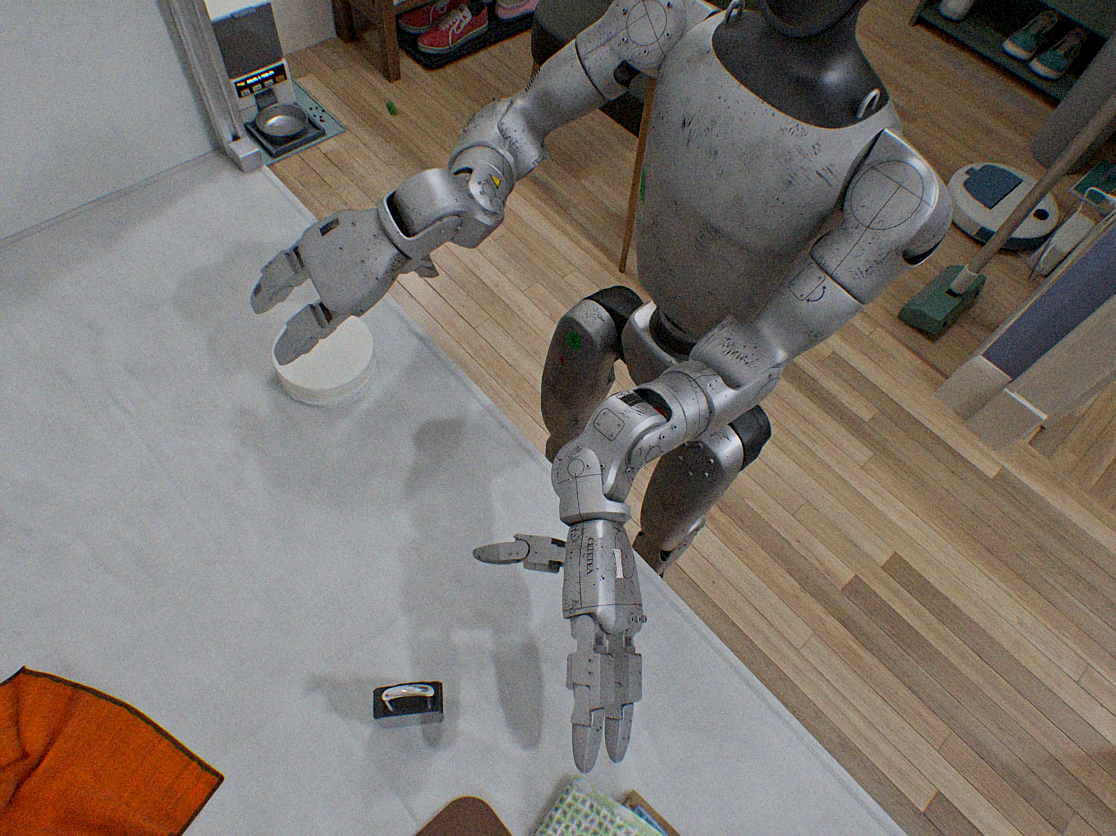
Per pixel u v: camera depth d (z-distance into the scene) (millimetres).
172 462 717
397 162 2095
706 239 695
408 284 1877
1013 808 1397
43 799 565
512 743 623
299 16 2226
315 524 701
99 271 822
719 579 1565
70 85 768
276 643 643
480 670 650
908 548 1652
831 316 609
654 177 710
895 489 1726
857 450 1770
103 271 822
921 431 1820
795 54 578
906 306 1964
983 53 2633
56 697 595
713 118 622
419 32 2380
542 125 748
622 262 1944
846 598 1575
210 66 832
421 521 714
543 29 1701
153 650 629
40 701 582
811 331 620
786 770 636
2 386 738
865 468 1747
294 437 745
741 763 635
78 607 640
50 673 611
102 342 776
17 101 744
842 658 1508
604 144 2233
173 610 647
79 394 743
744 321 752
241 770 591
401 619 665
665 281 792
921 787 1398
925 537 1670
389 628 660
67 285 808
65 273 815
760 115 597
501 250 1970
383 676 639
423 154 2124
